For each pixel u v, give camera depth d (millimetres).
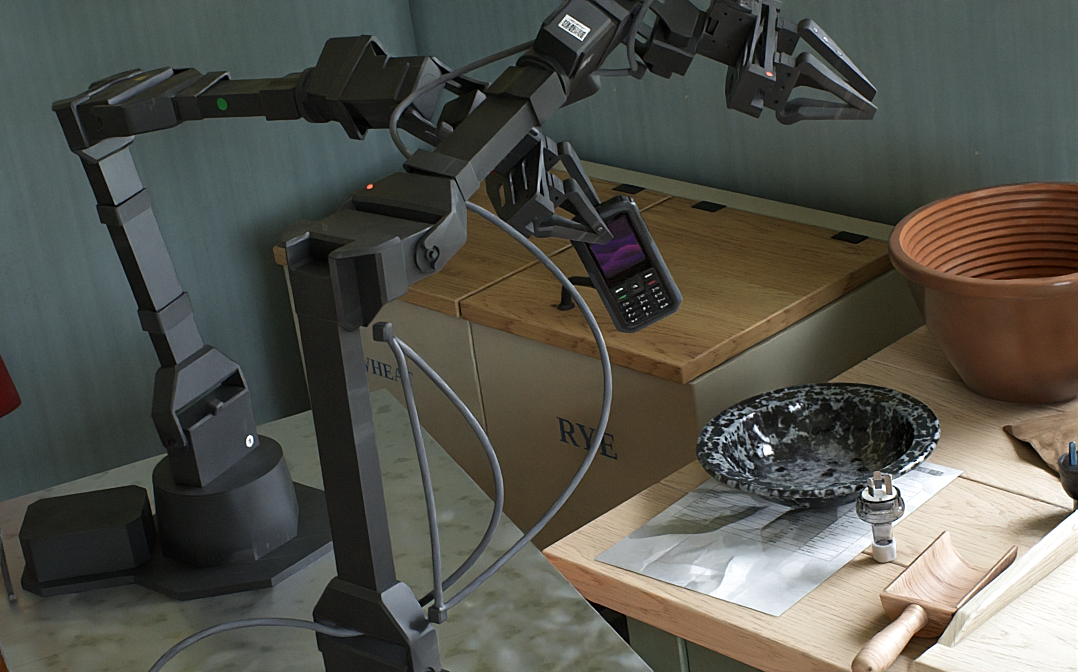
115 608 2068
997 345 2196
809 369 2613
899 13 2646
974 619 1859
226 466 2108
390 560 1636
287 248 1565
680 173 3025
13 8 2883
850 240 2715
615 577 2068
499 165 1853
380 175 3350
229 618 2021
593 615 1935
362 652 1659
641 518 2163
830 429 2235
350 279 1553
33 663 1998
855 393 2232
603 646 1887
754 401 2245
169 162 3092
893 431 2190
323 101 1853
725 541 2097
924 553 1961
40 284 2993
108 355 3089
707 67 2913
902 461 2089
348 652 1668
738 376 2530
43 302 3002
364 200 1633
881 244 2694
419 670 1633
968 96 2617
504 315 2666
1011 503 2087
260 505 2087
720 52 1751
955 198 2359
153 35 3033
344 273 1547
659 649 2139
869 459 2196
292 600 2034
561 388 2657
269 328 3267
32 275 2982
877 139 2745
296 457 2302
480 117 1672
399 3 3308
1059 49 2498
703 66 2918
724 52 1751
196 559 2092
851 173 2797
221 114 1912
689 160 3003
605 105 3085
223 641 1985
